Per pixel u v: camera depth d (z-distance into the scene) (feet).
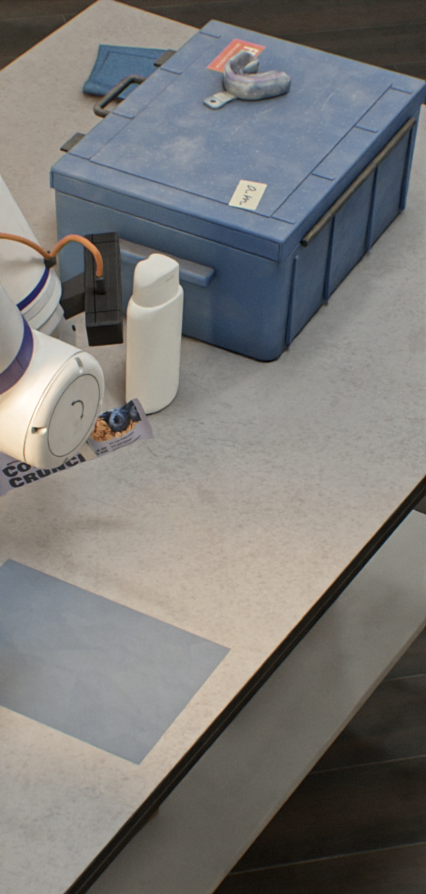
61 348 6.183
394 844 10.267
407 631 10.092
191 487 7.709
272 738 9.574
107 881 8.962
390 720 10.845
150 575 7.373
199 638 7.163
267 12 15.913
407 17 15.940
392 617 10.155
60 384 6.106
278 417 8.011
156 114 8.452
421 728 10.814
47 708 6.909
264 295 8.050
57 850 6.494
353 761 10.637
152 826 9.184
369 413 8.049
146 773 6.729
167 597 7.299
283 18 15.859
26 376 6.094
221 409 8.032
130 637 7.154
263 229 7.923
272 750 9.522
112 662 7.068
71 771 6.723
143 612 7.242
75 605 7.252
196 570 7.400
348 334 8.394
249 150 8.292
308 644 10.005
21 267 6.627
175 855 9.075
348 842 10.265
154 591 7.317
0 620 7.187
